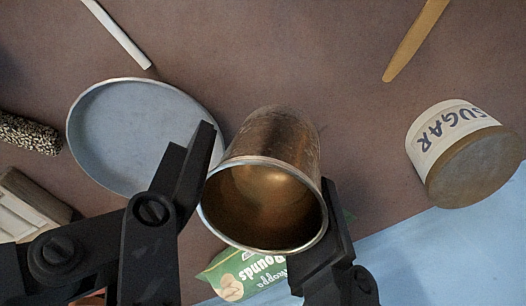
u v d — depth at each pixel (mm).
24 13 175
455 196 245
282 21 199
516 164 226
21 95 213
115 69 209
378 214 355
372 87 238
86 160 239
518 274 254
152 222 66
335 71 226
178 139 246
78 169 268
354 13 198
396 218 364
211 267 345
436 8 195
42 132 225
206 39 202
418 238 345
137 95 216
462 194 244
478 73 236
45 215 266
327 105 246
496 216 304
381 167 301
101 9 178
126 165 260
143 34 195
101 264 57
